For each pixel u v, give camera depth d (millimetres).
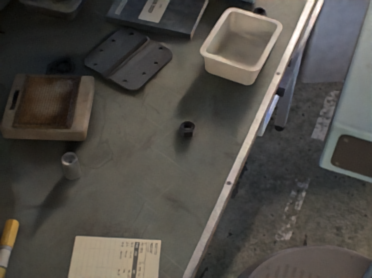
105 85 1231
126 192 1061
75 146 1126
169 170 1094
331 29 2257
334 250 1660
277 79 1250
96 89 1223
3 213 1028
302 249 1660
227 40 1322
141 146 1129
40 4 1334
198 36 1334
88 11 1384
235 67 1205
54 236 1001
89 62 1262
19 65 1264
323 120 2373
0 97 1204
